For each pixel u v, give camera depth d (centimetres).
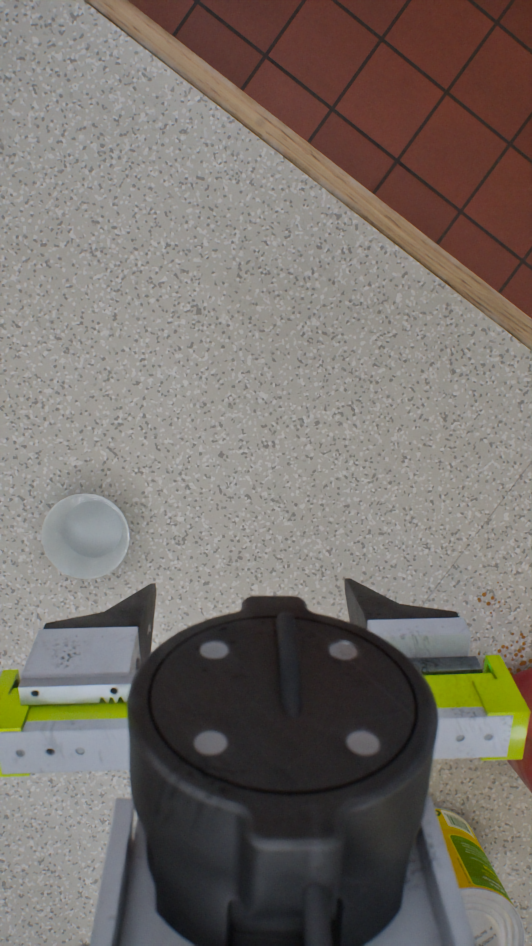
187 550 57.8
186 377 56.2
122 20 53.1
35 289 54.9
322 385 56.8
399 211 143.3
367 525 58.3
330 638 17.1
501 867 62.3
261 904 12.5
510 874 62.4
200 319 55.8
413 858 16.5
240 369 56.4
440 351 56.9
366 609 30.8
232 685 15.5
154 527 57.5
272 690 15.4
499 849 62.1
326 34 138.9
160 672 15.8
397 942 14.7
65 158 54.0
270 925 14.1
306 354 56.5
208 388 56.4
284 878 12.3
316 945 11.8
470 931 14.2
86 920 61.0
